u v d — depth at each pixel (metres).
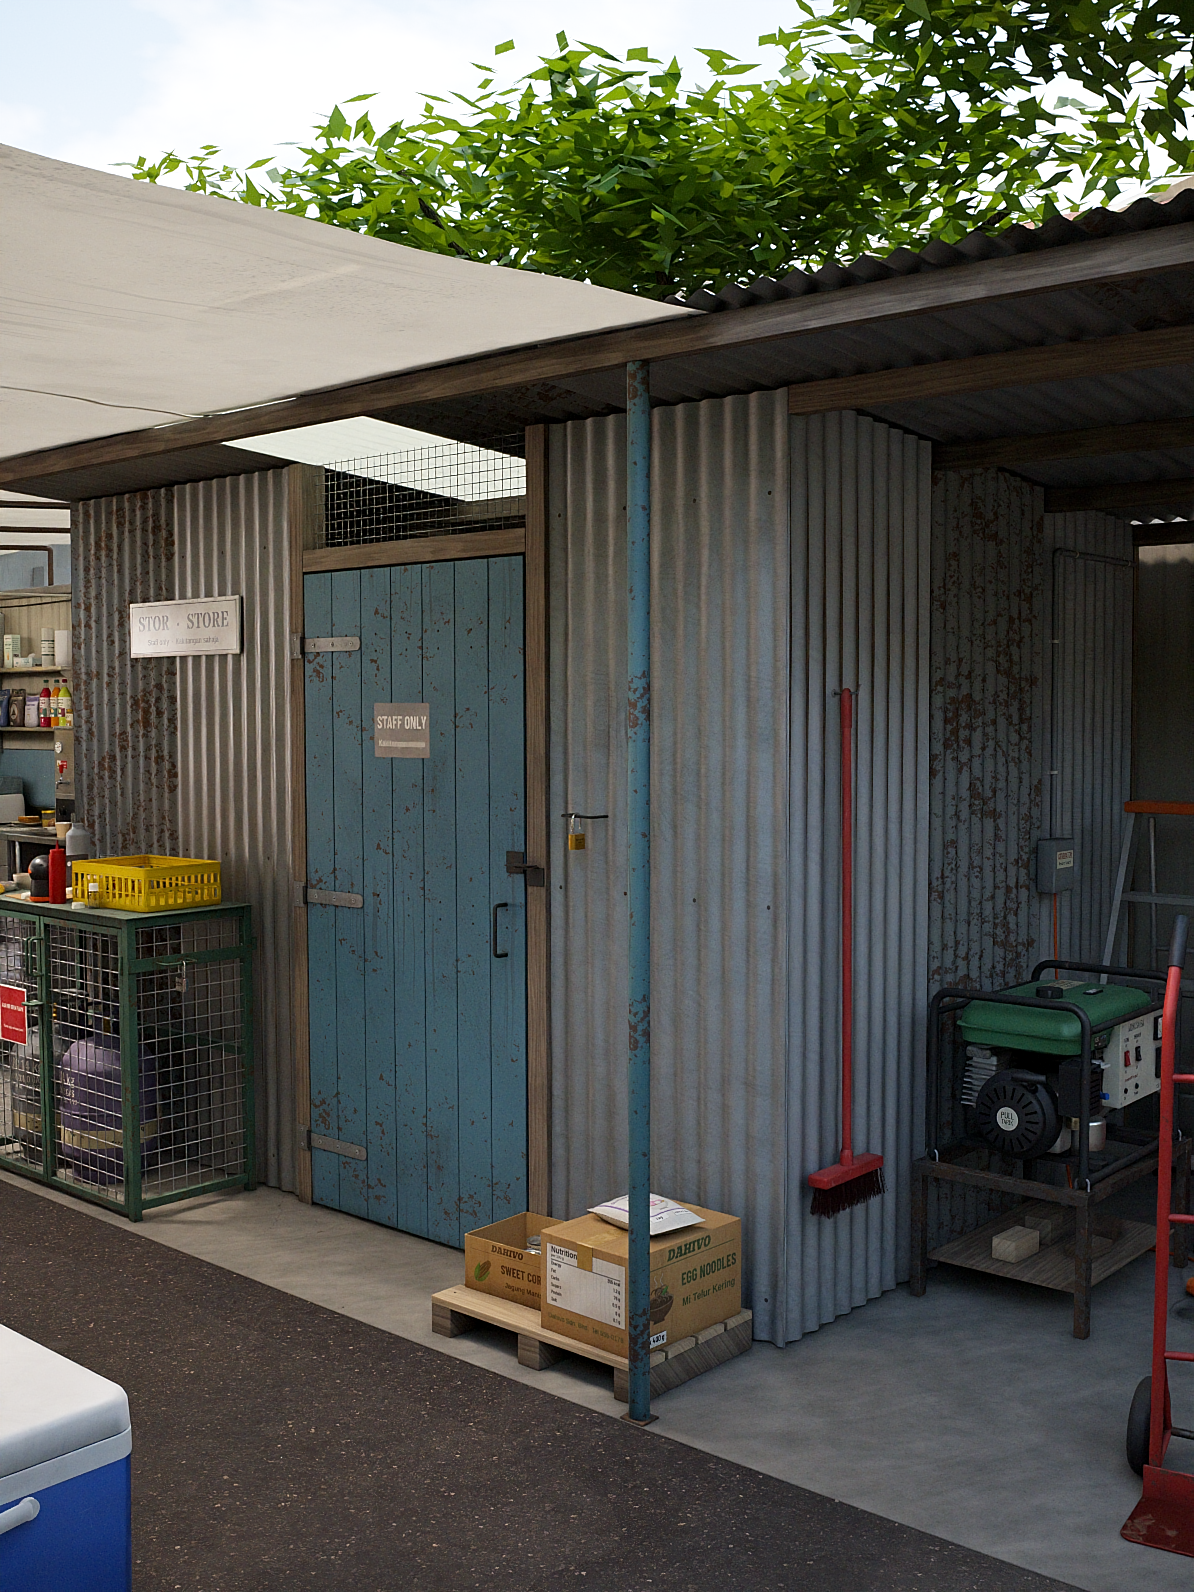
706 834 4.008
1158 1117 5.305
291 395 4.069
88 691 5.870
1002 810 4.699
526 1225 4.270
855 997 4.143
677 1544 3.003
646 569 3.426
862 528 4.085
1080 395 3.831
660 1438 3.451
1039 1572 2.881
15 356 3.485
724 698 3.974
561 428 4.291
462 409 4.279
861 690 4.108
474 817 4.519
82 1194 5.093
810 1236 4.009
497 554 4.420
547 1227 4.224
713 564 3.967
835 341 3.458
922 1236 4.267
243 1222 4.908
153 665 5.571
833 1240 4.075
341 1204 4.984
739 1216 4.004
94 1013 5.274
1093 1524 3.051
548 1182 4.399
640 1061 3.477
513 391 4.016
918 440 4.292
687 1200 4.104
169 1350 3.919
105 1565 2.103
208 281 2.799
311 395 4.104
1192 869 5.362
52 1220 4.921
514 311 3.147
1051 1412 3.552
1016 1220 4.559
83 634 5.863
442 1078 4.653
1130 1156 4.207
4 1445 1.988
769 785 3.894
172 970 5.579
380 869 4.792
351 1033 4.914
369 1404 3.619
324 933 4.979
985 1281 4.383
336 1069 4.970
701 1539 3.021
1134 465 4.504
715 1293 3.835
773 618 3.869
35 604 10.108
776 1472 3.284
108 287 2.833
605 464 4.196
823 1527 3.062
